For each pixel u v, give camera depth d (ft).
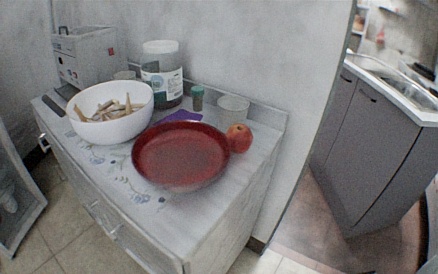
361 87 3.280
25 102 4.004
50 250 2.855
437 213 2.599
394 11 7.626
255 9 1.645
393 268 2.728
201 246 1.138
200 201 1.306
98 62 2.066
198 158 1.592
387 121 2.661
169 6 2.116
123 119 1.468
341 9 1.266
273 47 1.723
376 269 2.832
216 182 1.447
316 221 3.948
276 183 2.402
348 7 1.228
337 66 1.484
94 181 1.356
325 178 4.535
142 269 2.998
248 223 2.395
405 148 2.270
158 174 1.425
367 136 3.136
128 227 1.325
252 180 1.589
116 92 2.061
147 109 1.653
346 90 3.737
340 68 1.466
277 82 1.854
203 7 1.905
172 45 1.932
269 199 2.590
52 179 4.309
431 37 7.104
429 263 1.645
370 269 2.868
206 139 1.763
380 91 2.709
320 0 1.322
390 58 9.424
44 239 3.001
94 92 1.922
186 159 1.577
